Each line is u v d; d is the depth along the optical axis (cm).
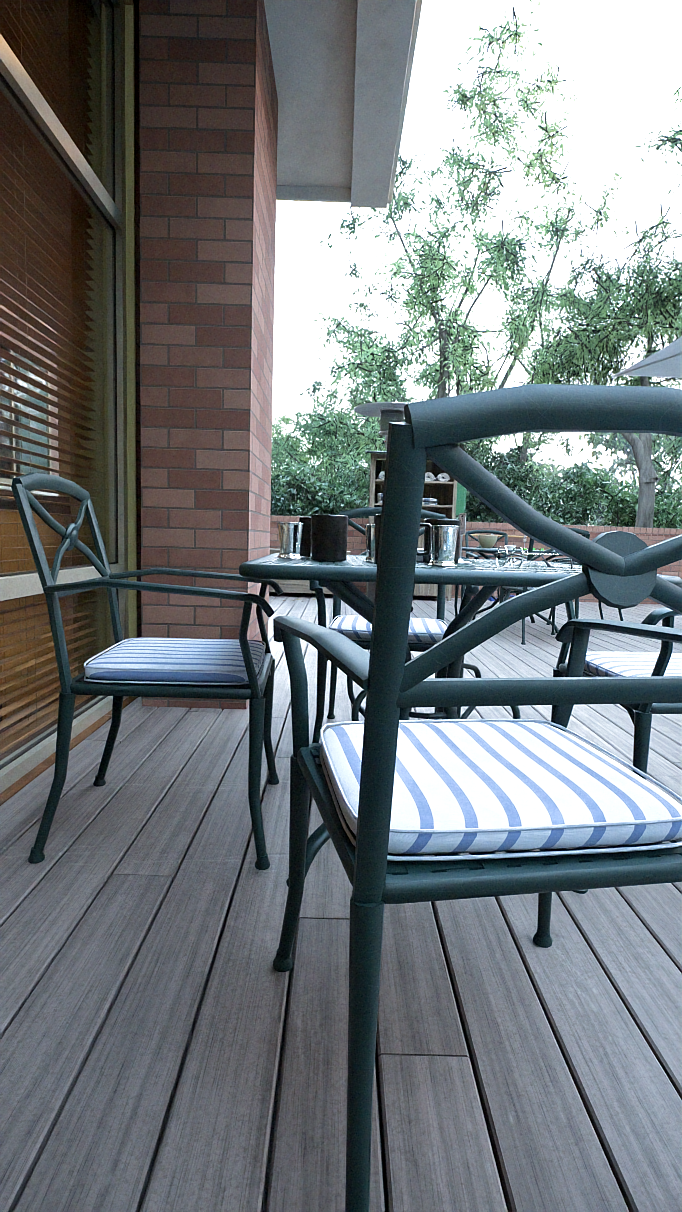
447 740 98.4
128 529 290.4
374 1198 75.0
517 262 1258.6
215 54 252.5
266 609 139.7
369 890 64.9
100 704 265.9
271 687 193.7
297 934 124.8
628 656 178.3
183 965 114.5
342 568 122.2
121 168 267.7
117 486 282.9
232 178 258.0
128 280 277.7
